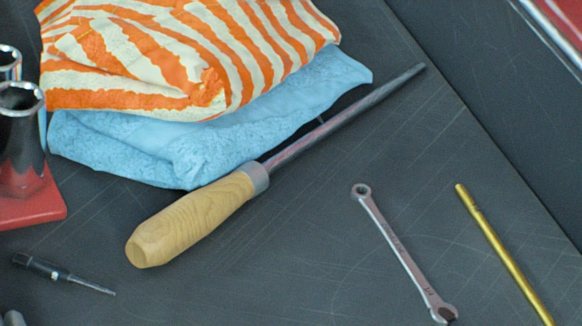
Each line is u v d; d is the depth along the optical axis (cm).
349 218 75.0
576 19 74.8
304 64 81.1
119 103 72.1
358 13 91.4
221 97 71.9
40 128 68.7
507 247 75.0
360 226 74.6
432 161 80.0
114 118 73.7
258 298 69.1
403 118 82.9
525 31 77.4
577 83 73.4
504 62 80.2
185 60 72.2
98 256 69.8
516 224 76.6
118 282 68.5
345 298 70.0
